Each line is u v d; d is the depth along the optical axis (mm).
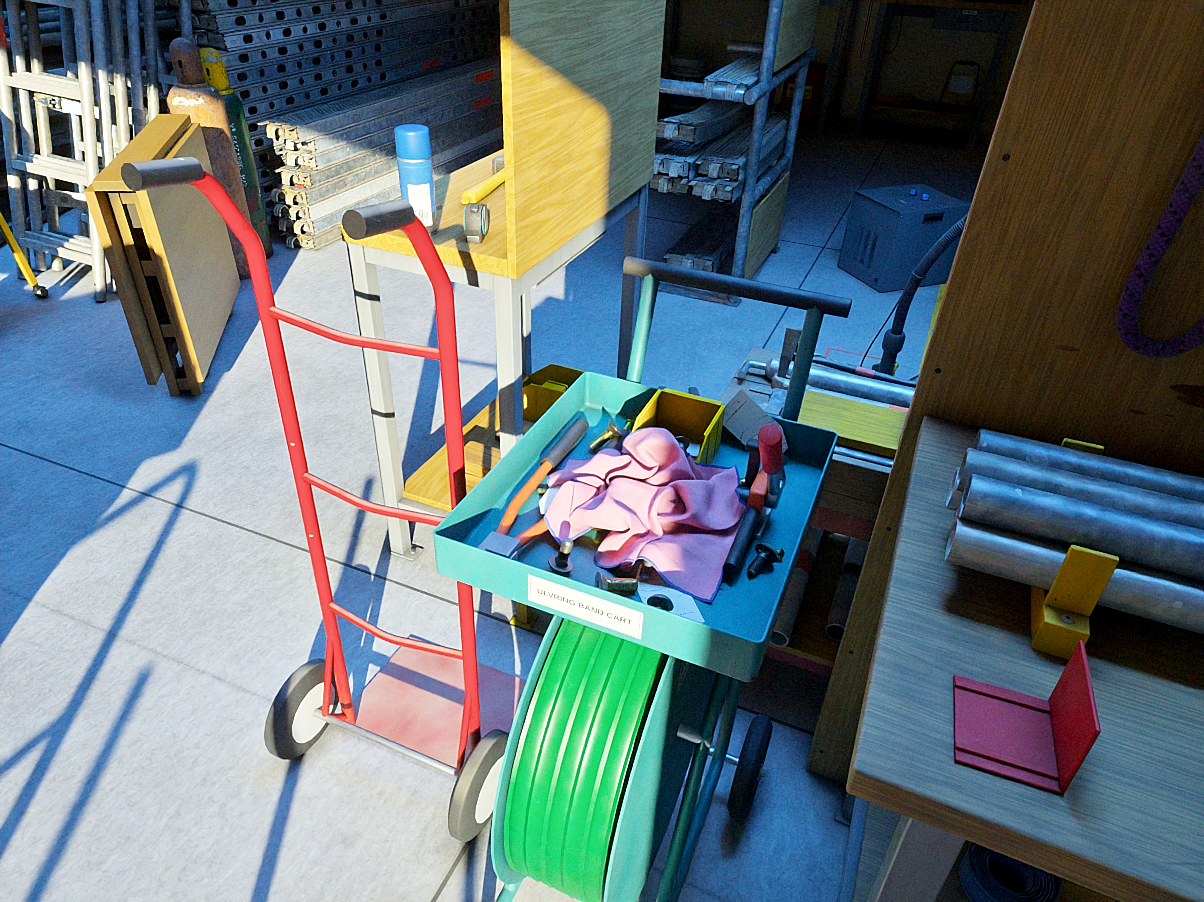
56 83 3224
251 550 2198
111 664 1875
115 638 1937
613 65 1757
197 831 1561
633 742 1031
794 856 1560
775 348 3287
